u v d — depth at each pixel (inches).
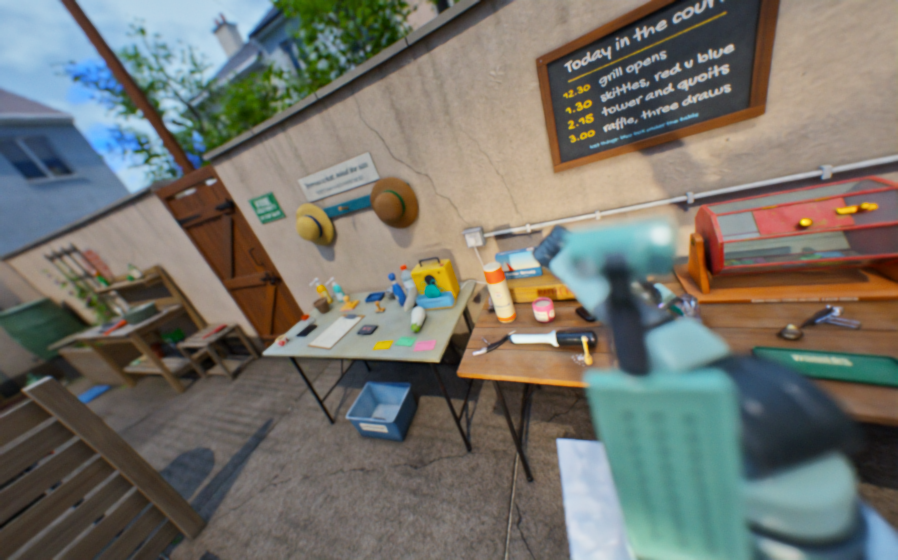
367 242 82.29
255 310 124.36
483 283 73.59
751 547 16.18
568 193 56.69
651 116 47.14
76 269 171.11
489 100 54.66
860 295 37.74
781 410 14.19
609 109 48.53
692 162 48.28
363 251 84.49
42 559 58.43
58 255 170.05
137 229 127.28
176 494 70.14
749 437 13.88
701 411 12.01
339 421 86.99
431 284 65.32
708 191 49.23
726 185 48.17
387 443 74.85
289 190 84.55
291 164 79.82
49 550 58.97
